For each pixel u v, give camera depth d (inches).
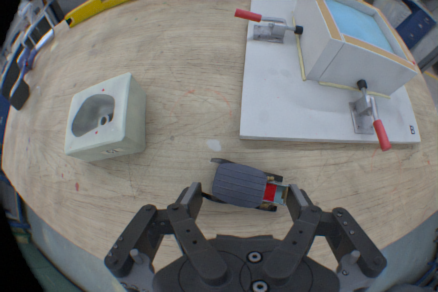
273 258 2.20
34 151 3.60
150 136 6.29
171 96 7.08
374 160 7.63
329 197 6.64
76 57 6.78
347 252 2.76
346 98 7.85
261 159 6.78
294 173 6.79
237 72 8.06
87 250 3.42
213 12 9.61
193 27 8.84
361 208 6.64
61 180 4.19
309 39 7.19
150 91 6.98
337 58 6.21
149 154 6.03
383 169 7.54
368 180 7.19
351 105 7.60
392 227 6.44
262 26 8.58
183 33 8.56
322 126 7.04
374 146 7.92
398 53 6.86
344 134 7.10
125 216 4.87
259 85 7.24
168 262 4.61
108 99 5.16
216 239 2.89
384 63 6.04
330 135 6.96
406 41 64.88
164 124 6.59
